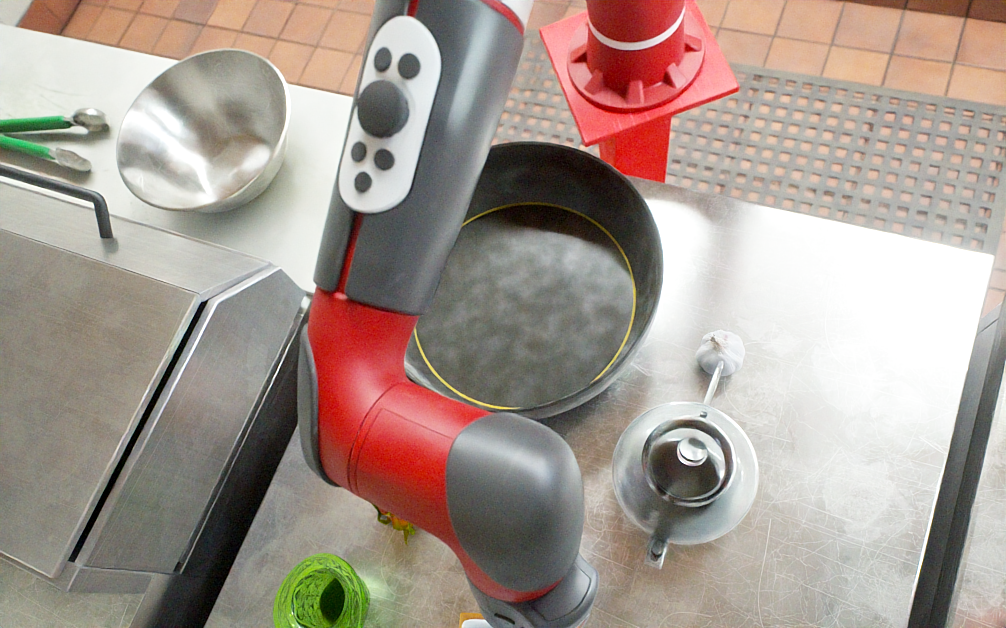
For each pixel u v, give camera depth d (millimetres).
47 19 2417
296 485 787
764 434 705
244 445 784
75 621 708
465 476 378
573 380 757
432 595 721
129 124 872
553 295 792
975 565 625
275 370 796
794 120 1811
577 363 762
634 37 908
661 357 750
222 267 723
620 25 894
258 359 761
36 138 1018
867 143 1758
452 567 726
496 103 400
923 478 664
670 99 983
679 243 786
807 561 662
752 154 1811
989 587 618
